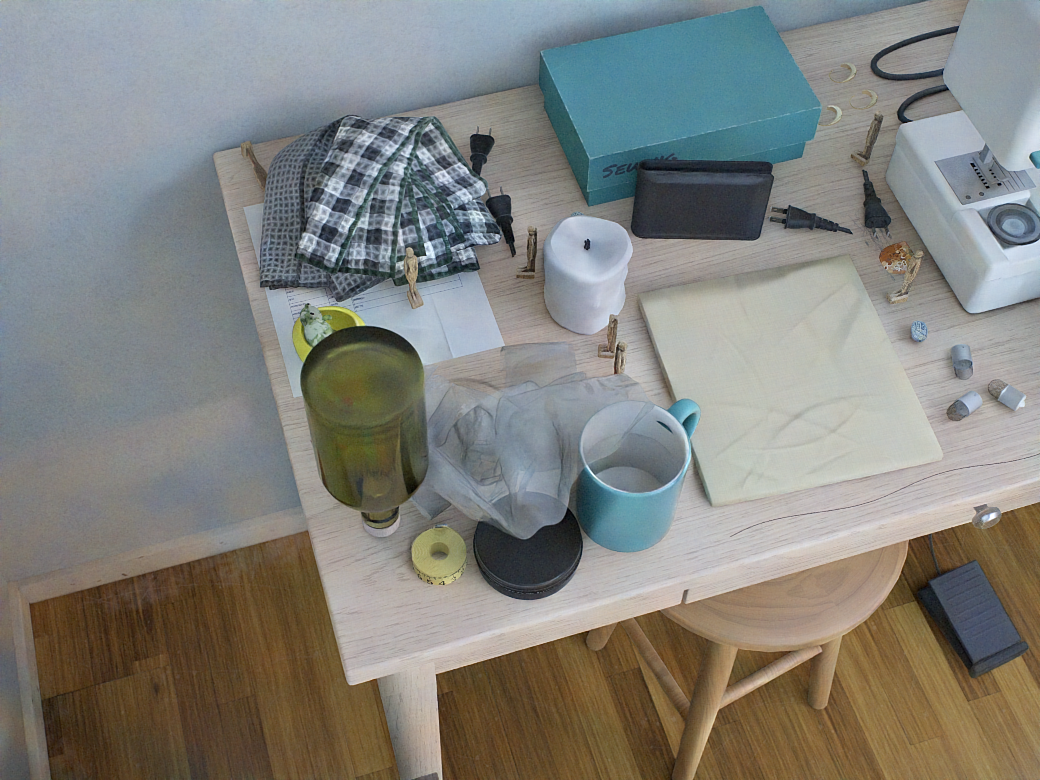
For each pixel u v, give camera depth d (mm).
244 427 1664
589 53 1256
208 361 1538
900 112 1306
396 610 1021
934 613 1816
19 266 1328
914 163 1189
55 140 1216
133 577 1846
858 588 1355
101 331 1442
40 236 1305
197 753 1713
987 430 1116
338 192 1174
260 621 1813
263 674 1772
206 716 1740
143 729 1729
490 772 1705
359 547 1050
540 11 1266
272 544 1876
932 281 1201
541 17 1273
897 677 1780
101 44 1148
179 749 1716
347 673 994
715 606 1342
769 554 1052
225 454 1699
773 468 1081
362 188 1171
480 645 1020
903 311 1182
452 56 1278
